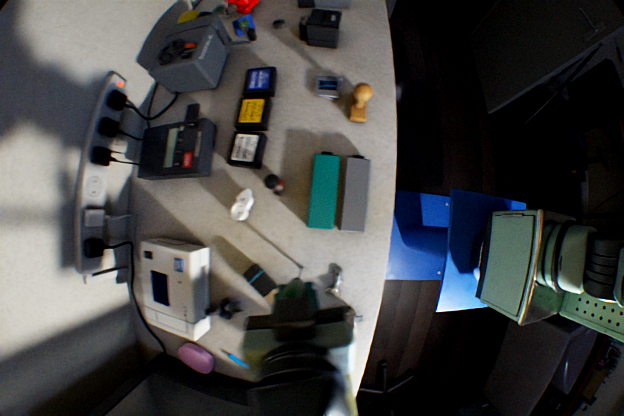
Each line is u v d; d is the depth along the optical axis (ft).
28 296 0.381
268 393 0.303
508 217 1.140
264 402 0.283
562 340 1.260
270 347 0.453
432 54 3.577
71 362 0.547
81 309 0.757
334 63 1.156
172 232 1.211
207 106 1.199
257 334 0.500
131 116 1.107
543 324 1.743
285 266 1.173
